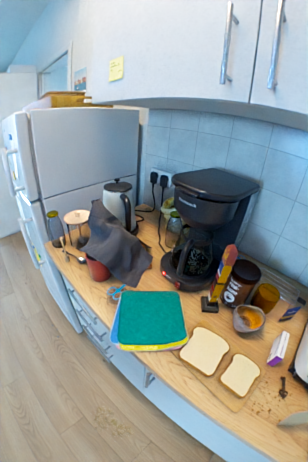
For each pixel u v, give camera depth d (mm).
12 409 698
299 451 194
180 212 478
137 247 644
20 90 1482
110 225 604
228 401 305
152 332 453
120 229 599
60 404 810
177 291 589
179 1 261
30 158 573
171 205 868
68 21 924
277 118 390
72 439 653
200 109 611
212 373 353
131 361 633
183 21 285
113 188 699
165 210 820
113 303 528
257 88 273
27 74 1434
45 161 622
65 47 1050
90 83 1044
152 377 547
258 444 223
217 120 640
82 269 632
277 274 675
